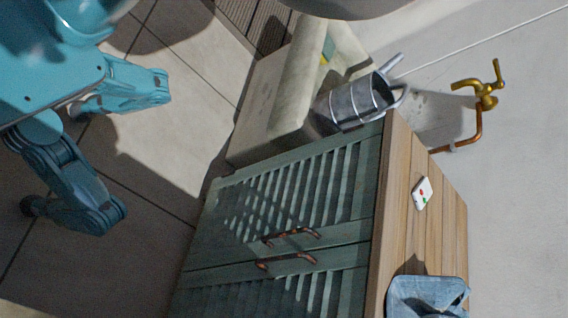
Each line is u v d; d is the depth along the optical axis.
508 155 1.075
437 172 0.937
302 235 0.806
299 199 0.877
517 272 0.919
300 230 0.758
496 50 1.279
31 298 0.811
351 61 1.421
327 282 0.711
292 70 1.166
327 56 1.286
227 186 1.078
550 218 0.932
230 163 1.290
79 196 0.682
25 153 0.653
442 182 0.959
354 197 0.769
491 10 1.379
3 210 0.801
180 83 1.199
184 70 1.220
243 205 1.001
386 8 0.229
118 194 0.990
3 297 0.776
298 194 0.884
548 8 1.231
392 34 1.668
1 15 0.614
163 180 1.095
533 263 0.907
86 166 0.699
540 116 1.073
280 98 1.130
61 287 0.856
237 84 1.388
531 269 0.904
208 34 1.325
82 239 0.906
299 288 0.745
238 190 1.046
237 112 1.364
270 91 1.302
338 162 0.854
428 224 0.839
